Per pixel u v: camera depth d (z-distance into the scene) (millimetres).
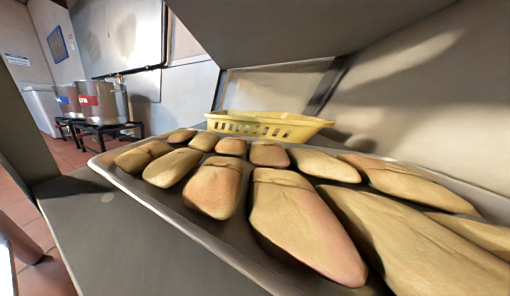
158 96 1009
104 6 991
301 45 366
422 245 68
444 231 75
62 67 1896
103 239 89
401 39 284
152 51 890
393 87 264
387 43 315
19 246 311
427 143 189
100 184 148
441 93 193
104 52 1194
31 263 347
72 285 326
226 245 71
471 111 162
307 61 508
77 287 66
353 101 353
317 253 69
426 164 183
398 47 284
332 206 105
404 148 212
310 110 527
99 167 152
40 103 1291
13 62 1875
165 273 72
